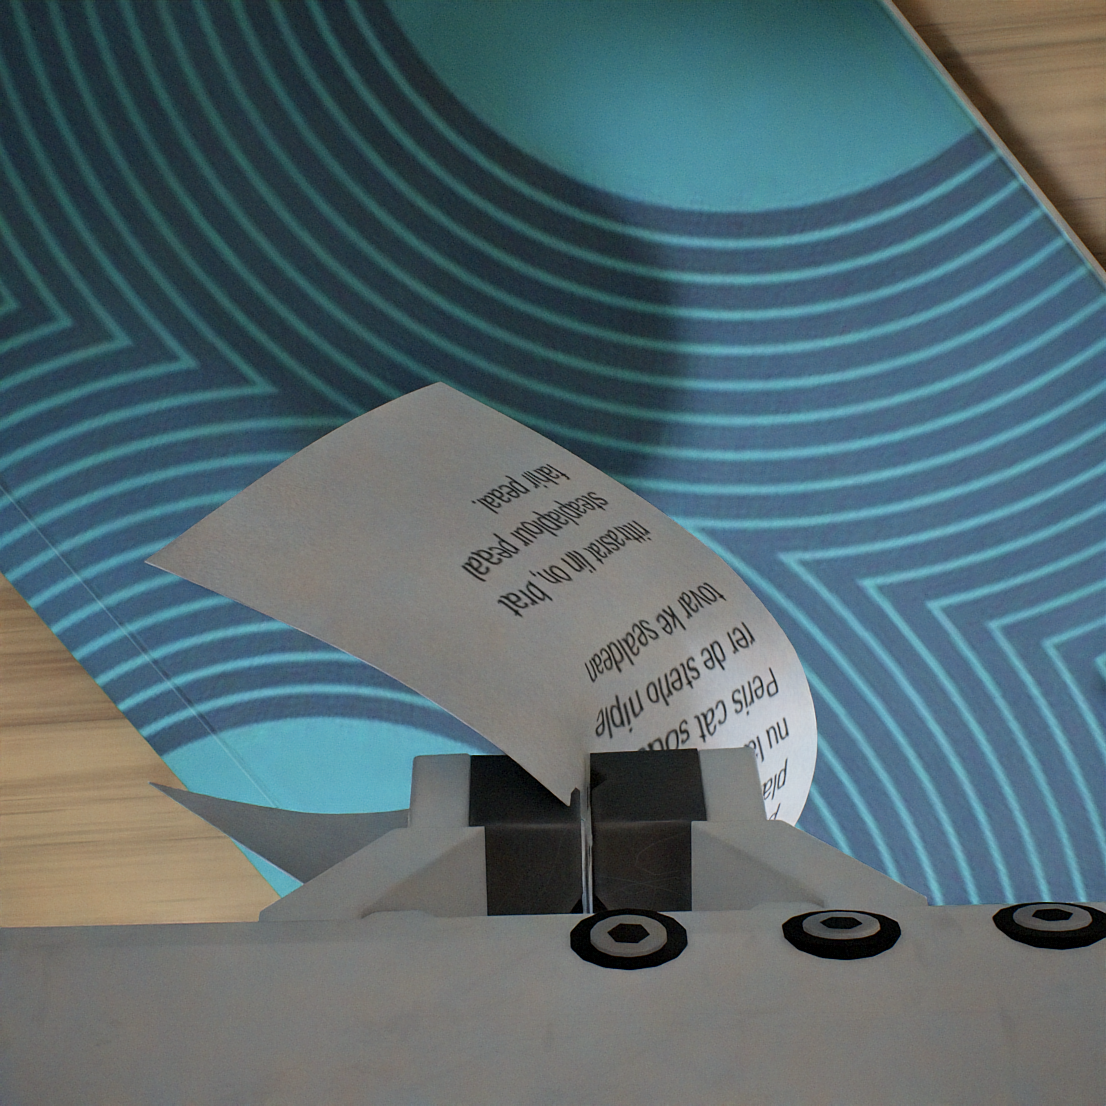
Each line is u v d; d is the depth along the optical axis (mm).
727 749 259
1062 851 359
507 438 302
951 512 350
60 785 389
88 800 389
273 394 357
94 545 364
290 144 349
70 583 366
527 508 288
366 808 369
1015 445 347
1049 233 341
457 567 270
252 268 353
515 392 353
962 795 359
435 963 206
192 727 369
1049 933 206
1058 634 352
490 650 260
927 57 337
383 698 365
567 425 353
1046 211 340
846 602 355
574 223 347
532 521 285
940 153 340
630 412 352
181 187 351
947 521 351
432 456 290
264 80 347
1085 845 359
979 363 345
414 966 205
